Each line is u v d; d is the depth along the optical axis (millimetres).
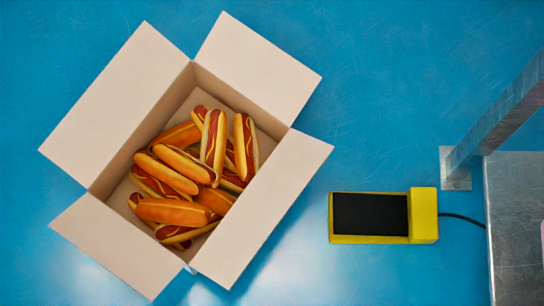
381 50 1770
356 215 1633
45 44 1752
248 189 1527
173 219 1572
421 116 1736
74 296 1626
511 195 1515
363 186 1696
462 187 1695
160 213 1579
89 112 1525
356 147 1716
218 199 1620
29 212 1664
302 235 1668
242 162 1598
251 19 1779
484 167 1529
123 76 1546
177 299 1630
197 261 1489
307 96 1549
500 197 1513
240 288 1639
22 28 1759
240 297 1634
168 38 1763
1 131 1703
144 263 1461
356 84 1749
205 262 1479
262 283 1642
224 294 1635
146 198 1613
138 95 1555
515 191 1517
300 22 1780
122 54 1546
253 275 1646
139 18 1772
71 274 1636
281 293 1638
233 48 1571
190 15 1777
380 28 1782
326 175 1699
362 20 1785
